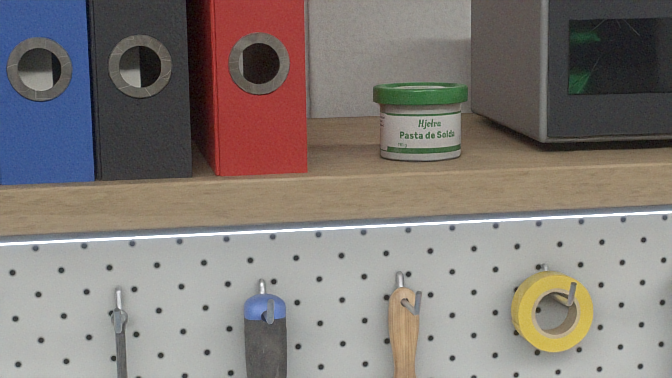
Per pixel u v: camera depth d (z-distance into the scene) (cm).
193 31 74.8
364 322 95.1
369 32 94.4
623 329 98.9
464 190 65.1
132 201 62.2
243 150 64.2
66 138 62.6
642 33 69.9
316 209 63.9
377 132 83.0
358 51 94.5
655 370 99.9
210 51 63.8
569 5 69.3
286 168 64.8
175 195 62.5
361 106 95.2
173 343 92.8
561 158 68.9
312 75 94.3
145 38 62.4
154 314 92.2
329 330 94.7
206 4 64.8
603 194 66.4
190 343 93.1
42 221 61.6
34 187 61.5
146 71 92.0
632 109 70.7
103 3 61.9
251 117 64.0
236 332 93.5
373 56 94.7
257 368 90.6
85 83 62.4
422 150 68.1
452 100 67.8
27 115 62.1
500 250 96.0
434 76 95.8
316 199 63.8
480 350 97.1
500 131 82.4
